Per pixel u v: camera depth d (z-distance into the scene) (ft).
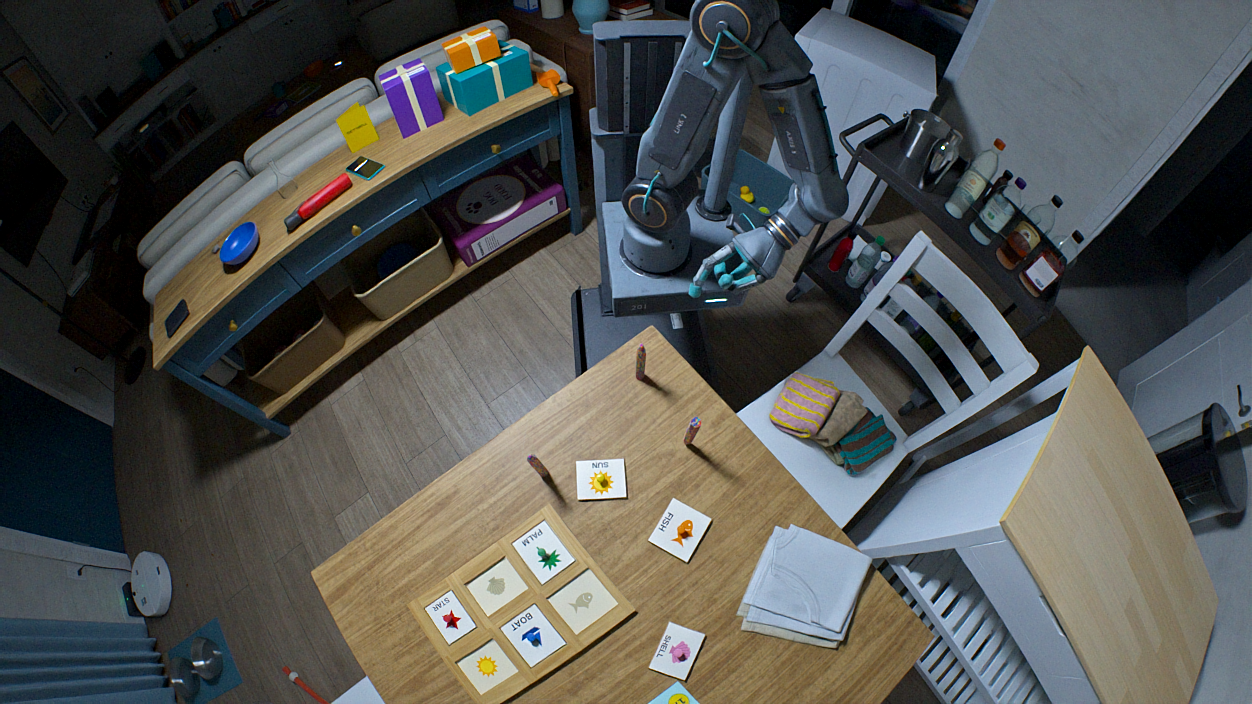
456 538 2.356
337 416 5.153
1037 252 3.389
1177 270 7.862
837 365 4.004
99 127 5.487
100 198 5.487
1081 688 1.353
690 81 1.789
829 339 5.850
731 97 2.395
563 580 2.251
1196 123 2.173
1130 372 5.325
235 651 3.471
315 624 3.891
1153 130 2.902
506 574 2.265
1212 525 2.058
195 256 3.294
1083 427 1.993
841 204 2.045
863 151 3.680
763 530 2.429
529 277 6.183
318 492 4.670
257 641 3.620
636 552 2.368
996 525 1.876
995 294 6.409
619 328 4.869
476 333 5.763
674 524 2.422
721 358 5.679
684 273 3.097
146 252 3.023
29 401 2.548
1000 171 5.966
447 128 3.984
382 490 4.761
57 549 2.199
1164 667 1.081
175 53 6.636
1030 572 1.696
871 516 4.249
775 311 6.024
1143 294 6.955
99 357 4.737
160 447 4.640
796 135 1.781
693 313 4.977
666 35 2.215
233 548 4.150
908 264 2.837
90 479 3.520
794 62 1.490
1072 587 1.531
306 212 3.342
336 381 5.380
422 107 3.771
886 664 2.010
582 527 2.424
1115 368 5.805
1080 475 1.844
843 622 2.089
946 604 2.904
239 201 3.524
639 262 3.014
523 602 2.182
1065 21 3.197
